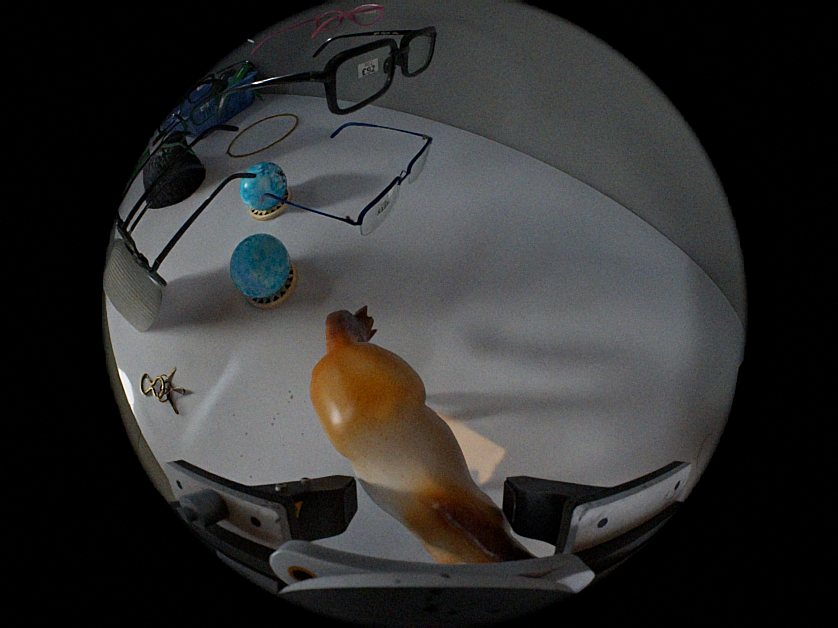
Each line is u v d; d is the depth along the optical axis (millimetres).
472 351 265
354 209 341
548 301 289
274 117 477
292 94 538
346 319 166
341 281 295
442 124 436
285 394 243
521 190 362
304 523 84
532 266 307
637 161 298
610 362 259
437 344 267
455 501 104
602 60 205
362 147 402
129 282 211
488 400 245
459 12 244
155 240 333
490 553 81
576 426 233
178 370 245
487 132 415
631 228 344
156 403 224
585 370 256
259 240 244
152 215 365
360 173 372
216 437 218
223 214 345
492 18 235
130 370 235
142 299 241
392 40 131
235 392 240
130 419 884
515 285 296
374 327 274
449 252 313
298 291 290
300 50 407
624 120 264
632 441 222
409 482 109
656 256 324
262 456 216
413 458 114
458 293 291
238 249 239
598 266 311
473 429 234
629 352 263
